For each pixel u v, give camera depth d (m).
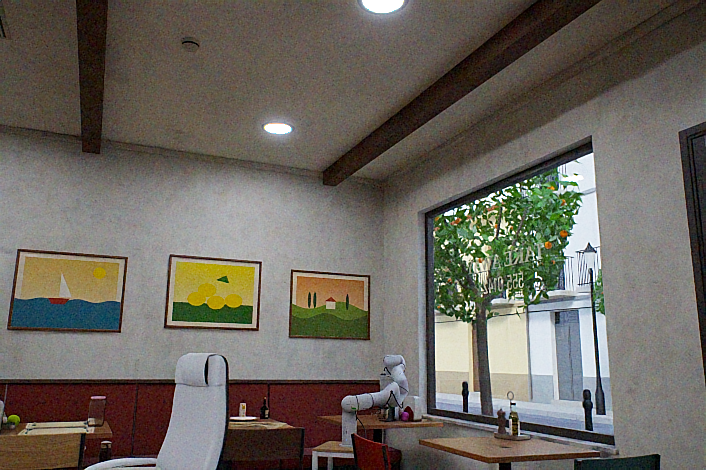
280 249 5.293
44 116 4.374
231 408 4.790
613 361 3.078
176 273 4.894
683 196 2.796
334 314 5.376
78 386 4.402
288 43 3.313
